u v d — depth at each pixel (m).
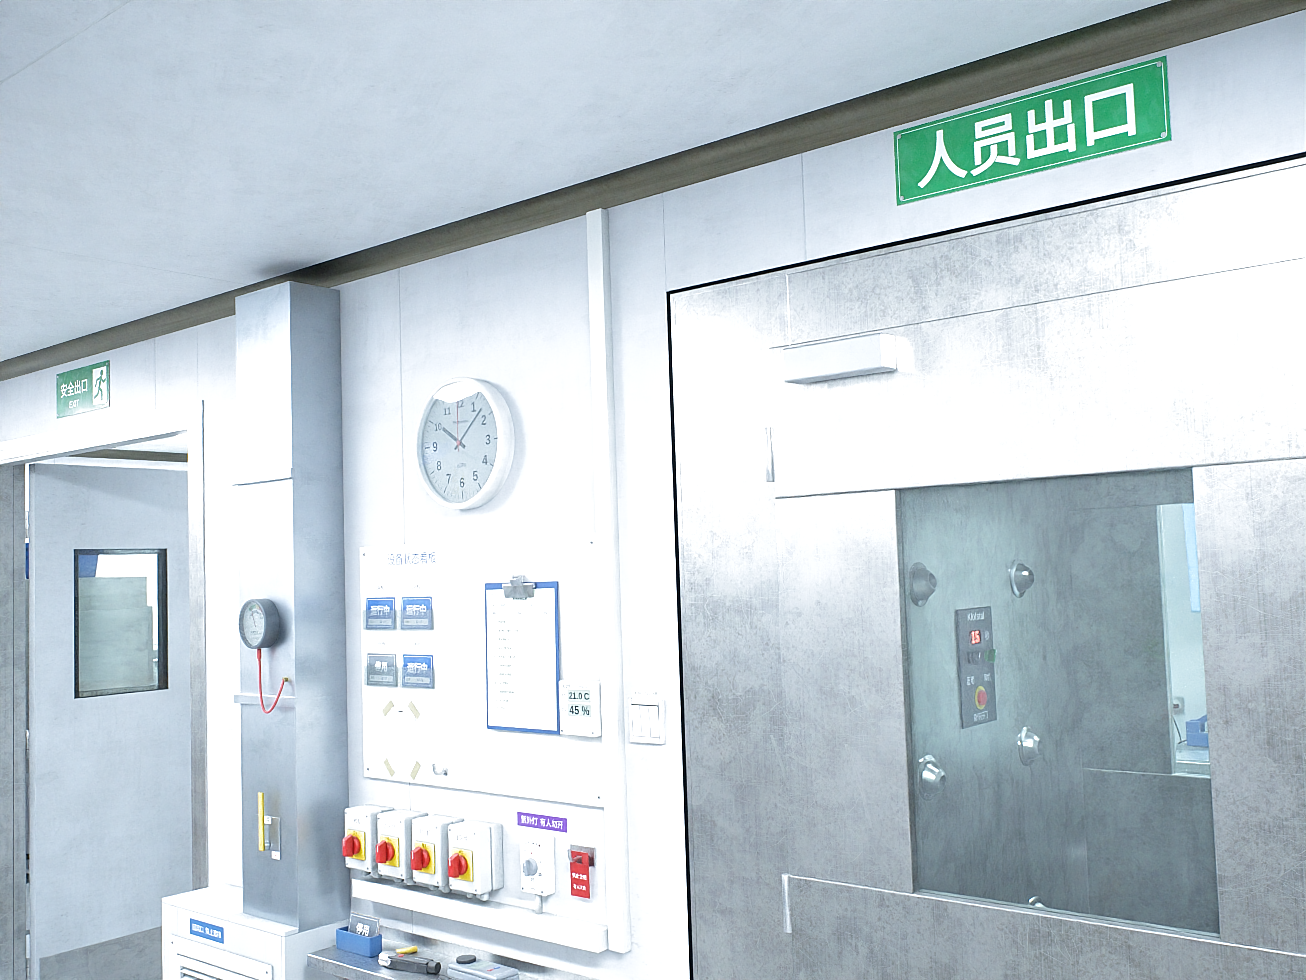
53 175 2.407
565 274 2.649
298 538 3.015
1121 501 3.172
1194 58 1.833
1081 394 1.890
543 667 2.629
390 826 2.854
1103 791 3.182
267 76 1.971
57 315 3.628
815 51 1.946
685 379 2.438
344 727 3.081
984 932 1.966
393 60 1.927
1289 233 1.749
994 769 2.820
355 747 3.068
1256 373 1.732
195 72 1.947
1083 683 3.222
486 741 2.749
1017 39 1.926
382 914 2.983
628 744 2.500
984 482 1.991
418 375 2.951
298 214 2.714
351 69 1.955
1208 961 1.752
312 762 3.004
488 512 2.783
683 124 2.245
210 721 3.492
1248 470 1.735
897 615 2.080
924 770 2.550
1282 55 1.756
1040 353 1.933
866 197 2.182
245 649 3.121
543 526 2.671
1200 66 1.827
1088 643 3.217
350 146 2.301
